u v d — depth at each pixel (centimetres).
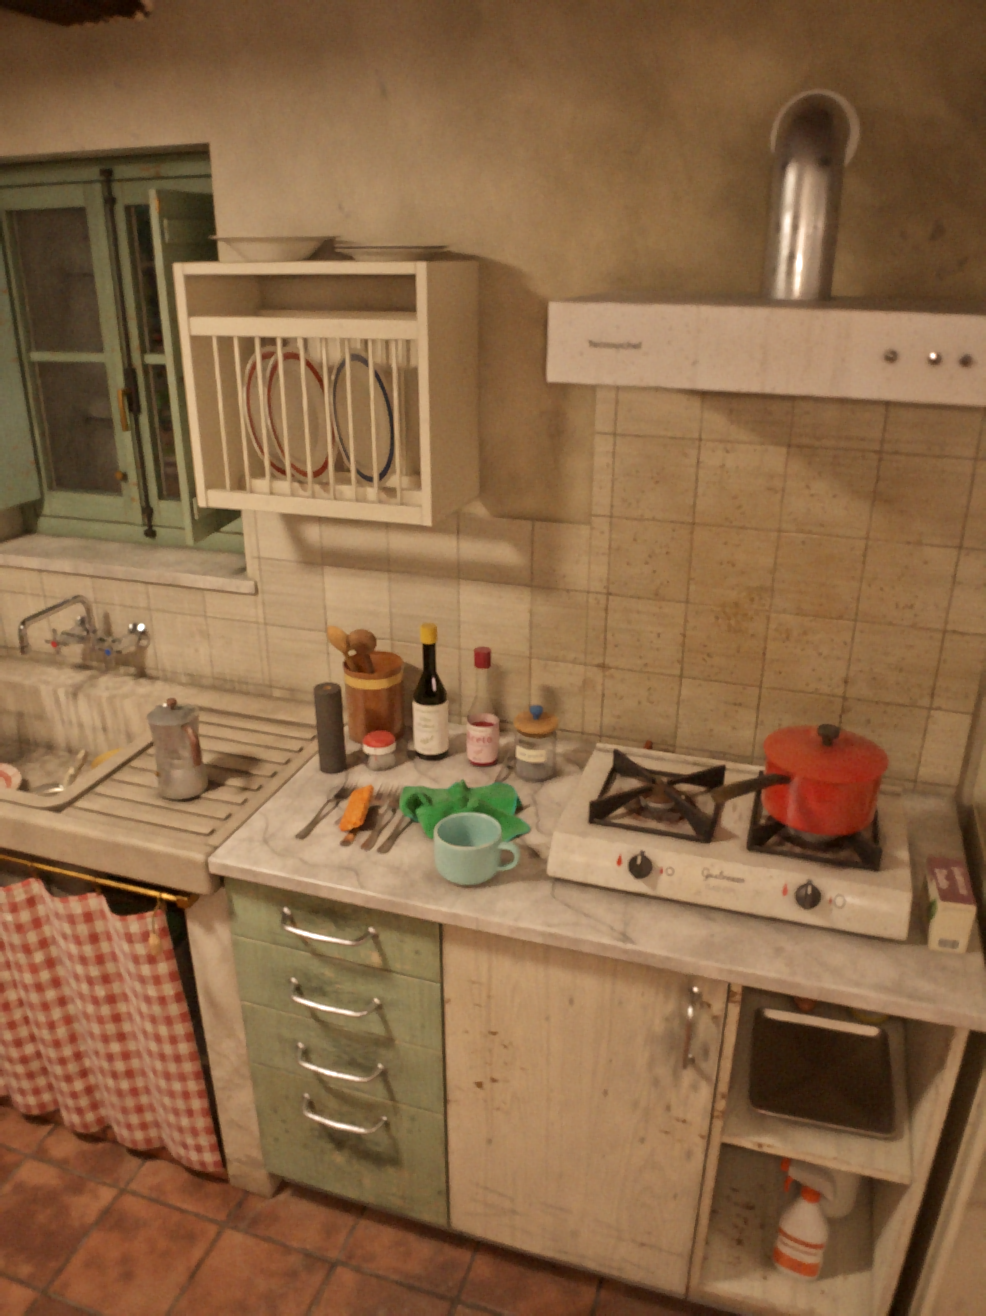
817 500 169.1
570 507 184.6
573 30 154.2
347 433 173.6
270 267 159.0
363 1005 169.1
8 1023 201.5
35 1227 194.0
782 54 146.6
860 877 144.6
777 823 151.7
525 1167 171.9
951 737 177.0
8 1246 189.8
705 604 182.3
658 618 186.2
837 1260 176.0
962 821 183.3
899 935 140.9
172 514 231.7
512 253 170.5
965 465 159.4
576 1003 154.0
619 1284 184.5
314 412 187.5
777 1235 175.0
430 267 152.6
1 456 226.5
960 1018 129.9
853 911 142.9
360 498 182.3
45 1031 196.1
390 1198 187.0
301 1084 182.3
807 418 164.6
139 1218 196.7
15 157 197.5
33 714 230.2
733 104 151.3
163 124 181.0
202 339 172.0
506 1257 189.9
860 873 145.5
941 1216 151.5
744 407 167.1
